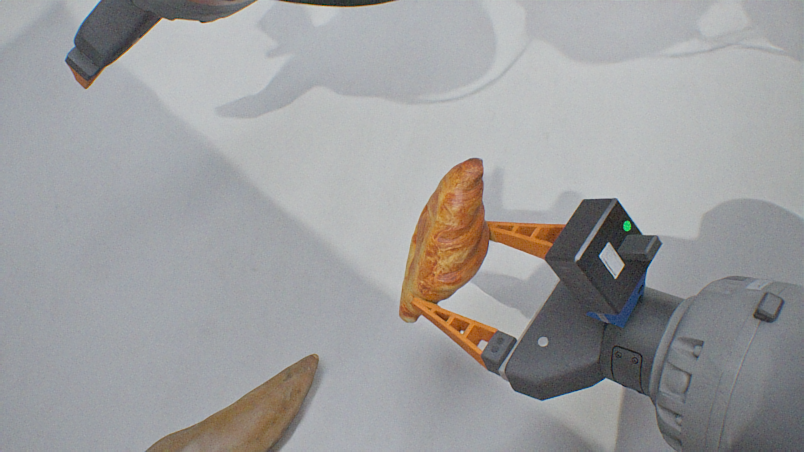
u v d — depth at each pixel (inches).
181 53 33.42
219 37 33.68
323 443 27.22
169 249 30.07
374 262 29.67
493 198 30.55
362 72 32.85
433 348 28.39
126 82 32.94
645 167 30.90
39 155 31.73
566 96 32.18
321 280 29.46
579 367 17.32
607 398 27.57
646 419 27.27
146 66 33.21
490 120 31.85
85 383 28.20
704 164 30.88
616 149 31.22
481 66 32.82
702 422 15.04
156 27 33.95
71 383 28.22
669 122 31.62
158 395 27.98
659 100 32.01
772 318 14.59
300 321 28.88
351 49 33.29
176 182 31.13
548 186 30.69
